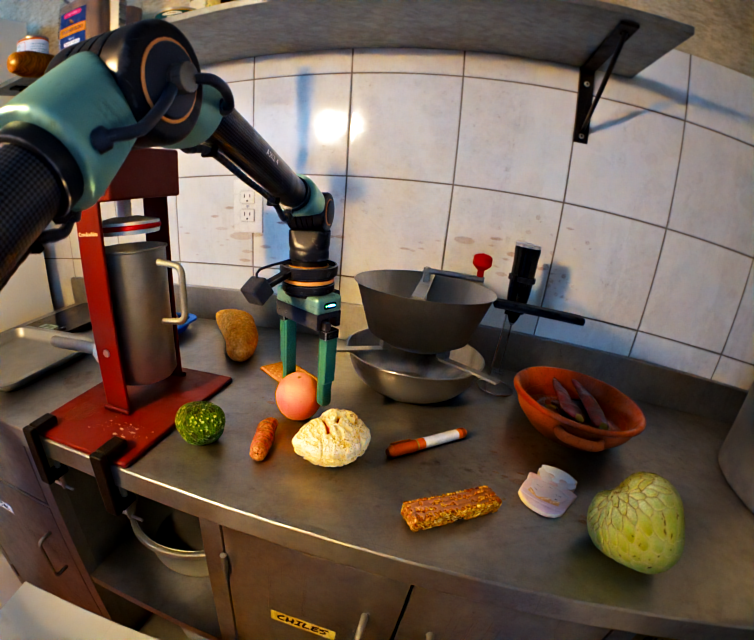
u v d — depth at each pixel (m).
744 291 0.507
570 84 0.489
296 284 0.459
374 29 0.488
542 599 0.328
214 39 0.542
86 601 0.868
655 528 0.292
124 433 0.522
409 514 0.399
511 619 0.389
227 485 0.453
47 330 0.836
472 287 0.626
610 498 0.343
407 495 0.446
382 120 0.642
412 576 0.372
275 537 0.418
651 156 0.488
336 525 0.405
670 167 0.481
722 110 0.385
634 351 0.657
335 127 0.677
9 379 0.670
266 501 0.433
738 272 0.498
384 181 0.698
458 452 0.520
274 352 0.795
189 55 0.156
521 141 0.573
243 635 0.621
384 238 0.752
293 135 0.711
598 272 0.624
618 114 0.479
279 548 0.467
